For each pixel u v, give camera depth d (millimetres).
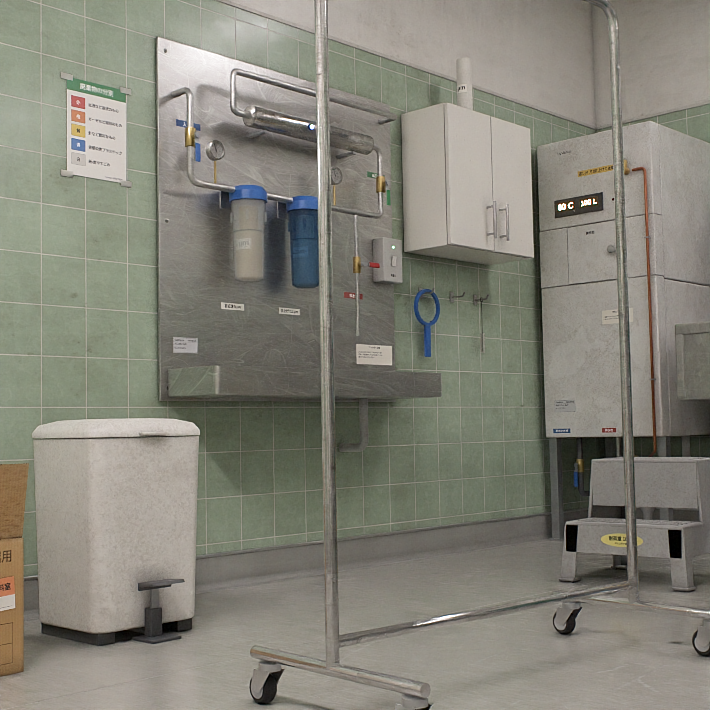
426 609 3130
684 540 3381
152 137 3526
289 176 3933
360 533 4112
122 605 2725
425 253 4428
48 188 3241
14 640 2400
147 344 3465
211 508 3611
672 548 3399
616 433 4706
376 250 4212
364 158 4227
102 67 3403
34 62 3232
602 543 3551
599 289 4787
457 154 4279
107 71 3416
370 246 4222
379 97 4335
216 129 3700
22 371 3146
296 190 3954
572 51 5392
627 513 2589
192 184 3612
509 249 4493
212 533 3608
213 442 3633
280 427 3852
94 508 2693
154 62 3549
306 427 3943
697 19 5146
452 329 4583
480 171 4381
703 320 4889
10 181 3153
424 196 4316
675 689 2140
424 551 4366
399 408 4313
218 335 3654
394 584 3638
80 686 2265
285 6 3990
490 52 4894
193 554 2891
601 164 4801
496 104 4904
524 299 4973
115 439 2726
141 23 3520
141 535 2772
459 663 2412
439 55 4627
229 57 3781
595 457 5327
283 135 3923
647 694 2106
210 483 3614
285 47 3978
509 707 2029
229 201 3652
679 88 5198
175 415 3527
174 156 3565
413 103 4485
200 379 3364
